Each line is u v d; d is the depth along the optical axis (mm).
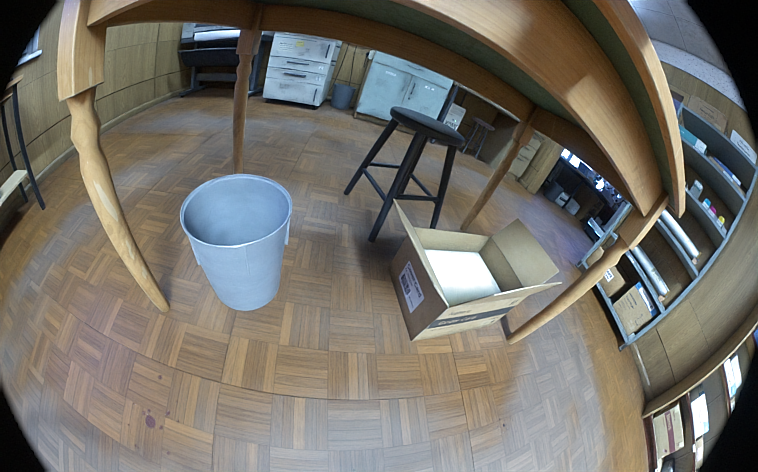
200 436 264
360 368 513
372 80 1834
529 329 621
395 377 520
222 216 504
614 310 1025
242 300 474
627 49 56
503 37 118
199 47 1418
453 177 1715
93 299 300
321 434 370
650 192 224
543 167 2301
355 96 2487
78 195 433
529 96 597
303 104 2089
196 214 411
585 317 989
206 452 244
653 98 74
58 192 351
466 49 458
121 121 960
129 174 657
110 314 315
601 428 430
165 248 531
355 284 697
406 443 396
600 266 412
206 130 1141
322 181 1057
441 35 423
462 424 453
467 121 2682
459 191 1535
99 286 334
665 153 126
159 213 603
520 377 598
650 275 837
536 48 118
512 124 2281
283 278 628
